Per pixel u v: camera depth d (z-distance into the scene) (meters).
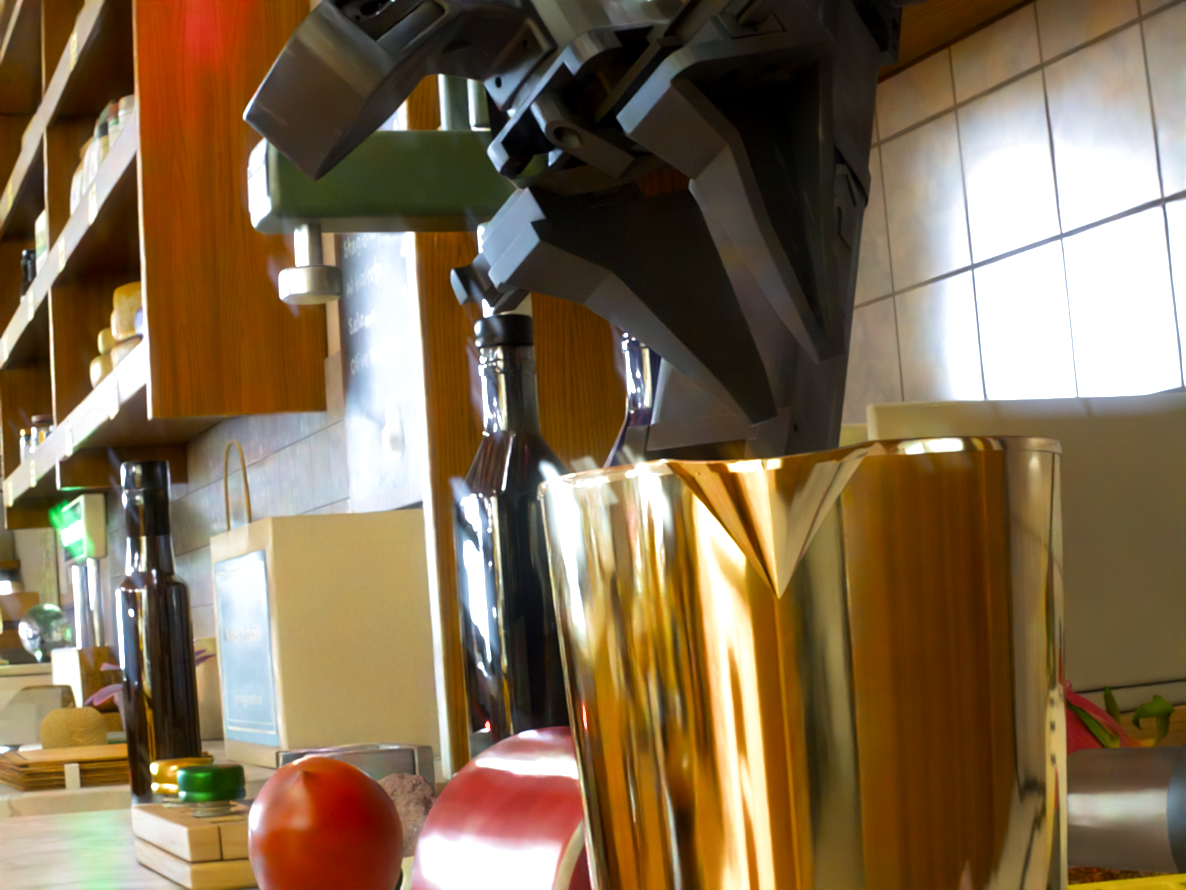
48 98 3.785
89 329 3.839
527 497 1.131
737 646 0.323
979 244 1.314
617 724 0.337
